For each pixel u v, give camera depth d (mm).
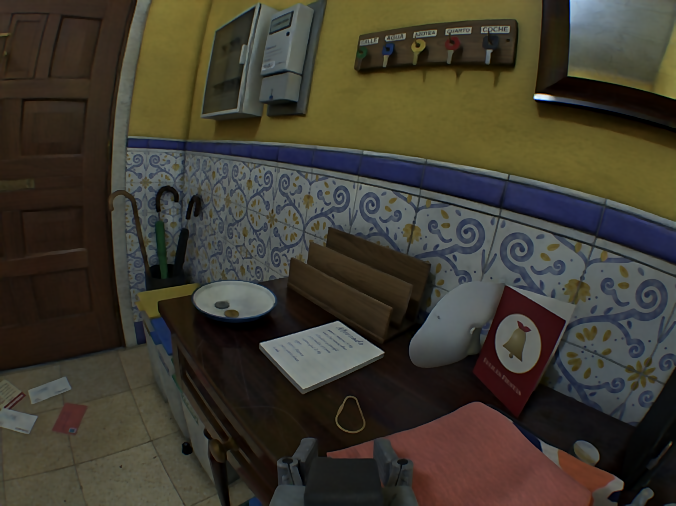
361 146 619
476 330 423
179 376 490
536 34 347
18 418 713
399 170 543
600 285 339
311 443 212
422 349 391
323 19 645
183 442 969
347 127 638
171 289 1197
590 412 330
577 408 341
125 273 1298
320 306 555
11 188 813
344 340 446
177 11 1032
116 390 1100
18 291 908
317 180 708
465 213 475
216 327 430
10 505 387
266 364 374
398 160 547
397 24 512
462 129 466
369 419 310
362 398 342
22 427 690
